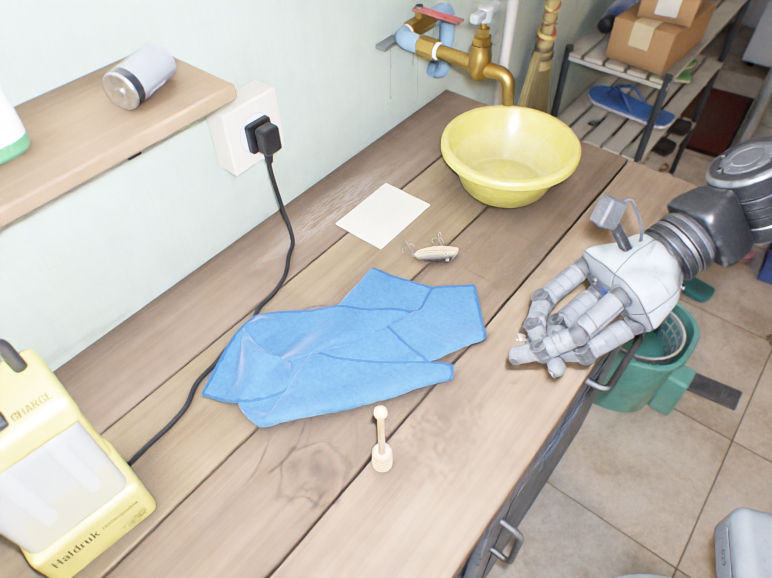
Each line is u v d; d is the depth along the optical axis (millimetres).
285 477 571
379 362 655
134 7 543
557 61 1448
